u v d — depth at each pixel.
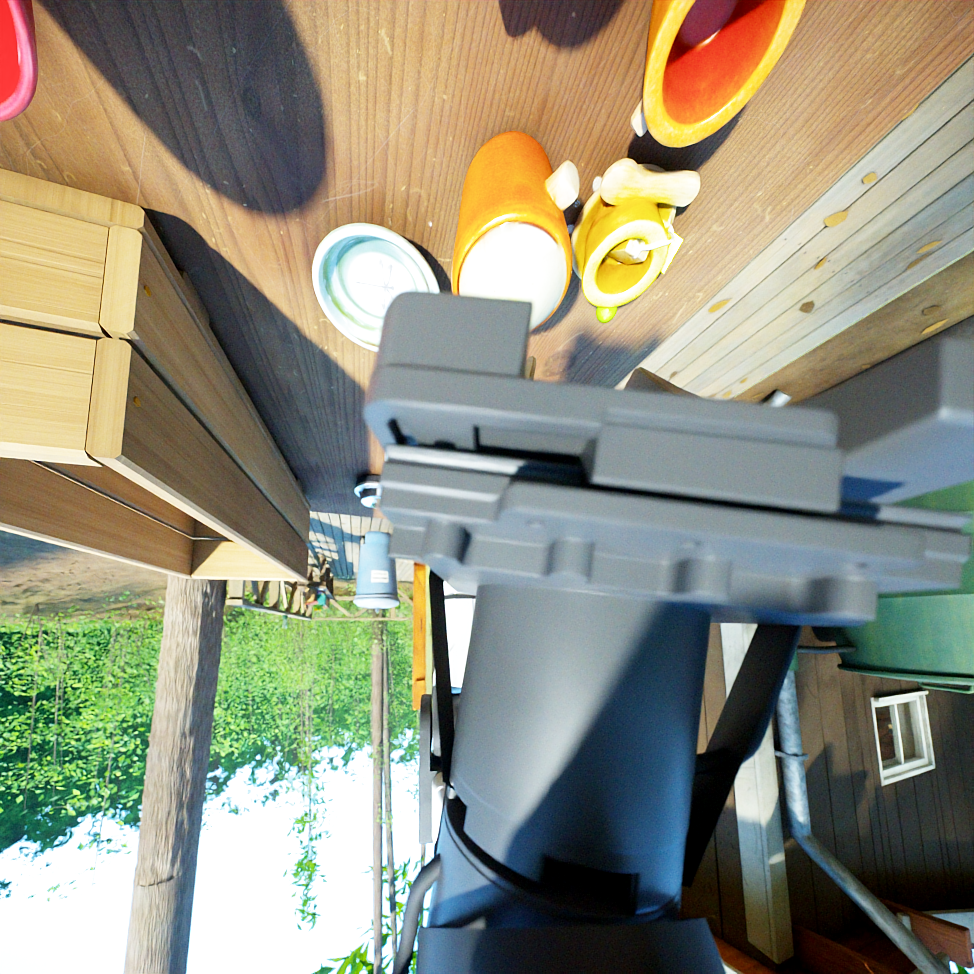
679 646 0.061
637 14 0.149
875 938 1.437
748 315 1.109
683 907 1.685
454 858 0.070
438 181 0.204
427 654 4.000
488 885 0.062
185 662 2.184
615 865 0.057
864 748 1.668
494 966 0.052
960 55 0.161
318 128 0.182
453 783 0.077
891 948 1.378
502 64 0.162
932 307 1.085
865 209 0.828
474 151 0.191
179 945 2.040
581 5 0.147
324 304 0.256
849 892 1.193
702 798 0.074
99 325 0.191
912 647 1.175
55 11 0.147
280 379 0.363
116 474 0.428
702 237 0.235
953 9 0.149
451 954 0.060
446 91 0.170
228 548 0.620
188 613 2.223
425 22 0.150
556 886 0.061
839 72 0.165
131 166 0.196
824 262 0.946
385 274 0.248
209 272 0.254
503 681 0.067
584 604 0.060
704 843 0.068
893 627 1.216
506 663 0.067
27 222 0.185
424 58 0.160
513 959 0.051
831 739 1.582
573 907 0.057
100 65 0.161
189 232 0.228
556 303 0.209
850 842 1.555
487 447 0.052
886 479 0.052
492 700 0.068
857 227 0.866
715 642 1.563
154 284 0.212
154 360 0.215
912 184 0.782
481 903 0.063
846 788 1.585
